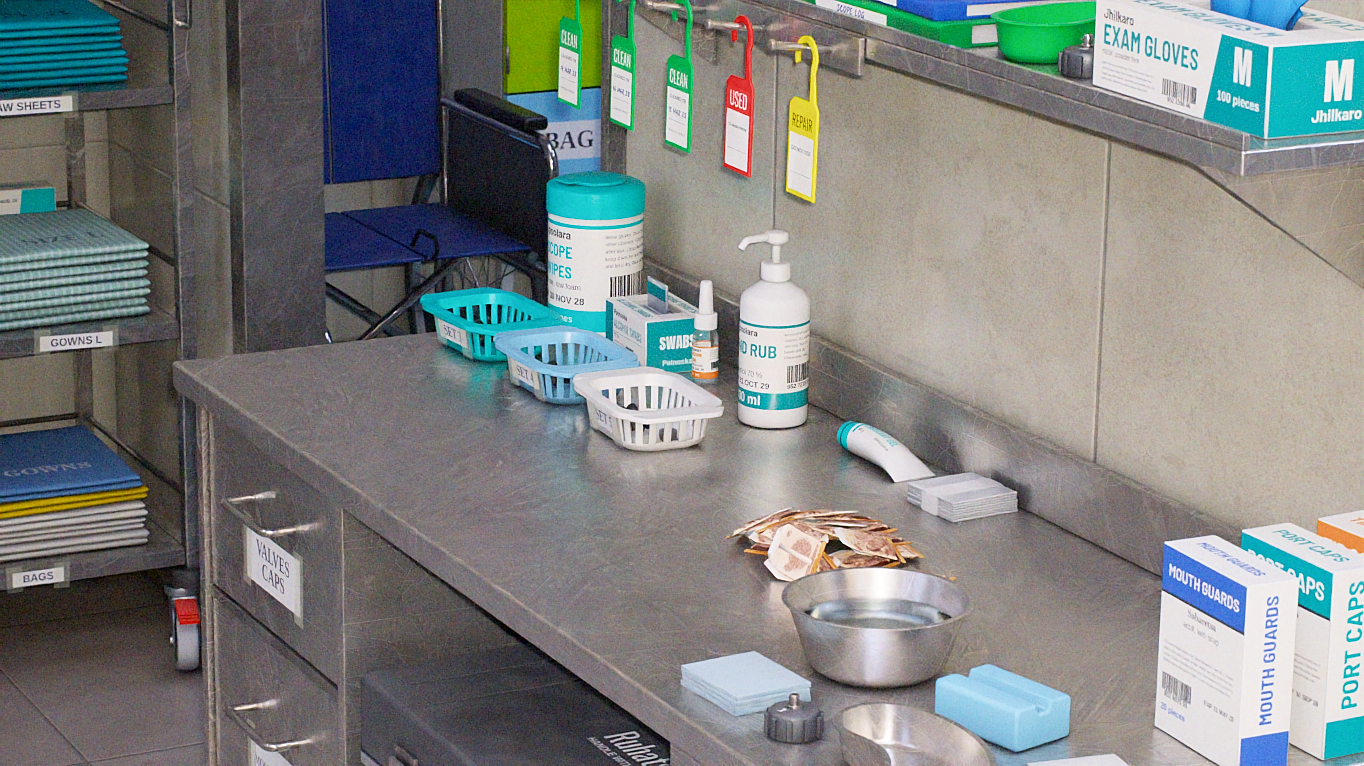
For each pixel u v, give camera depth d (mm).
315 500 3434
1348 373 2787
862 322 3472
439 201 6541
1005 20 2803
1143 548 3046
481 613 3456
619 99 3290
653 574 3018
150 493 5560
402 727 3268
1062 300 3145
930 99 3308
